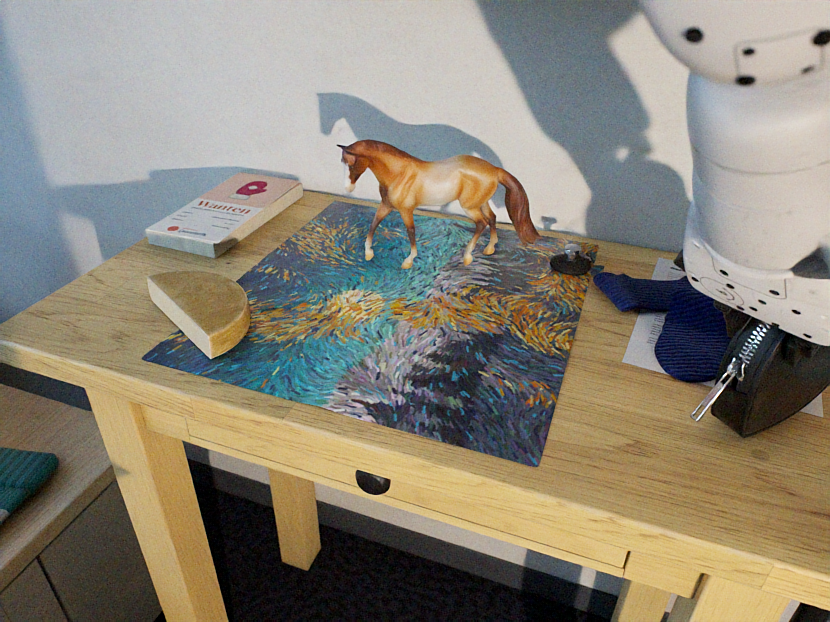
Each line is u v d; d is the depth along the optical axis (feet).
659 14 0.618
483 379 1.857
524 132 2.579
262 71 2.853
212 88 2.991
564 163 2.587
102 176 3.535
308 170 3.038
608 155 2.509
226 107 3.018
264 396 1.781
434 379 1.853
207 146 3.175
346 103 2.789
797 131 0.768
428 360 1.930
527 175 2.668
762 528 1.428
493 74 2.504
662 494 1.507
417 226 2.732
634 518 1.446
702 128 0.846
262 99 2.927
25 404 3.335
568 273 2.381
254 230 2.677
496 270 2.414
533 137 2.577
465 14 2.426
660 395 1.813
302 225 2.727
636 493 1.508
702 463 1.593
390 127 2.774
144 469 2.392
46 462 2.874
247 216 2.629
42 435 3.145
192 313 1.952
